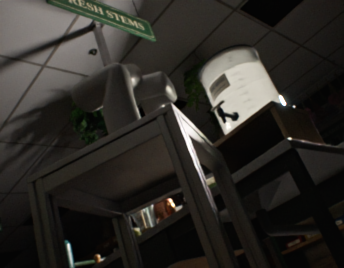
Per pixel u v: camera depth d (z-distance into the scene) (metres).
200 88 3.225
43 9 2.693
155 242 1.363
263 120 1.471
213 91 1.612
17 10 2.631
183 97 4.324
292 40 4.032
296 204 1.566
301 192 0.992
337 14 3.893
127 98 1.001
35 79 3.281
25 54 3.002
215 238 0.630
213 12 3.278
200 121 4.976
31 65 3.126
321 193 1.496
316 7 3.681
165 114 0.754
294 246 3.760
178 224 1.306
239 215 0.969
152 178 1.030
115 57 3.372
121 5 2.887
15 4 2.585
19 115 3.645
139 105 4.167
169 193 1.066
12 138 3.937
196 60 3.796
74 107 3.819
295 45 4.140
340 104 4.597
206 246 0.631
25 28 2.785
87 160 0.785
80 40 3.062
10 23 2.705
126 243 1.056
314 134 1.494
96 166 0.772
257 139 1.624
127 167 0.915
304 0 3.511
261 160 1.077
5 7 2.580
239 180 1.125
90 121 3.610
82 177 0.793
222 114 1.431
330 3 3.697
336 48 4.479
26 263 8.077
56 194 0.825
